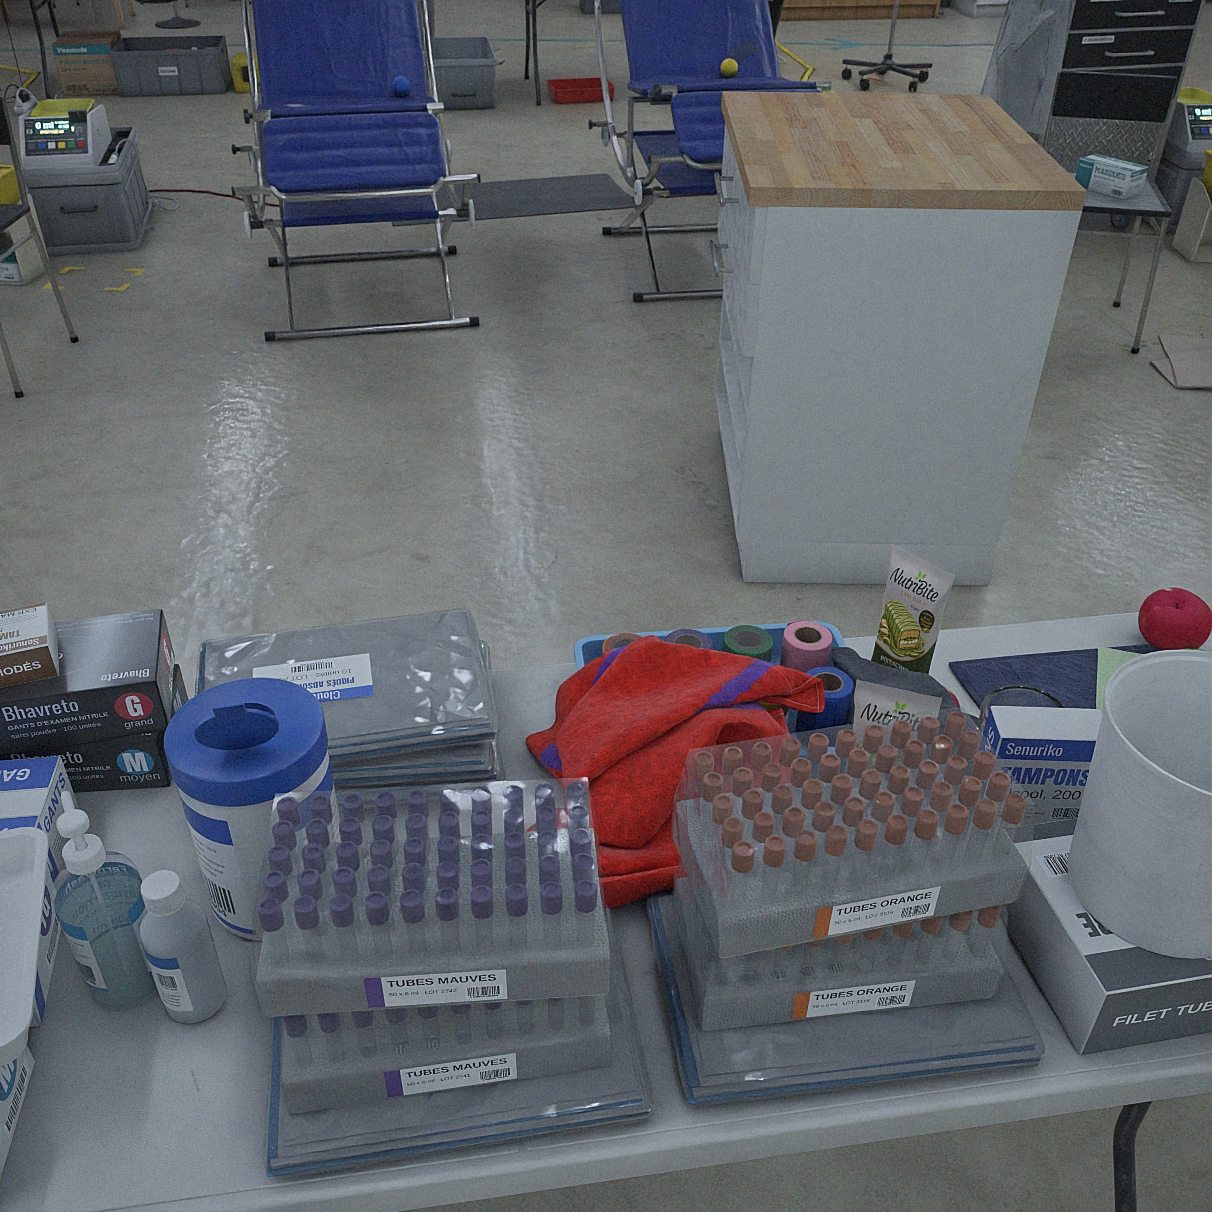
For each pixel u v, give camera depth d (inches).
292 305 164.23
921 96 112.80
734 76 170.98
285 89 158.06
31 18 325.98
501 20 329.80
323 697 47.32
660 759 44.86
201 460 129.05
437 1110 35.83
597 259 179.76
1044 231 91.38
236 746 37.92
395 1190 35.42
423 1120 35.57
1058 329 159.95
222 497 122.85
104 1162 35.71
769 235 91.83
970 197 89.91
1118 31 171.78
